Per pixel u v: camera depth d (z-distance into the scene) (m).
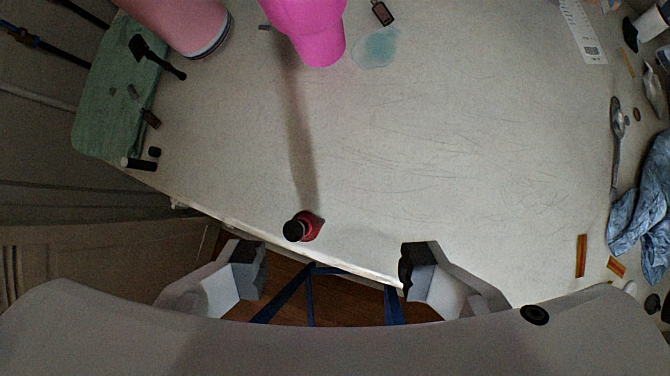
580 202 0.256
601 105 0.256
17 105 0.319
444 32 0.301
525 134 0.276
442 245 0.283
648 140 0.232
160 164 0.350
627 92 0.246
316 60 0.300
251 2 0.350
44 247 0.371
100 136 0.364
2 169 0.302
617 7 0.234
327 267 1.074
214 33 0.307
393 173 0.298
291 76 0.327
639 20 0.210
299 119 0.320
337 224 0.303
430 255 0.088
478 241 0.277
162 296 0.062
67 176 0.551
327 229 0.304
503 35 0.289
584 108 0.262
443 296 0.080
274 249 1.234
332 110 0.315
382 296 1.144
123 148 0.333
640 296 0.213
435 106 0.297
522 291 0.261
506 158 0.278
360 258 0.296
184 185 0.339
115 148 0.339
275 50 0.334
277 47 0.334
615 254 0.220
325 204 0.307
